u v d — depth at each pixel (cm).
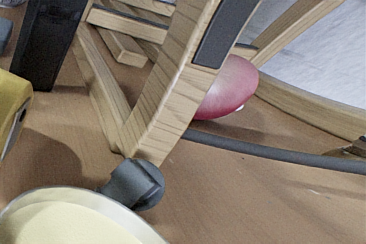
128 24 45.5
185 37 17.9
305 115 41.4
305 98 42.1
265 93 45.9
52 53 26.0
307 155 24.6
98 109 27.7
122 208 13.3
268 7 57.8
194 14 17.7
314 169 31.3
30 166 19.8
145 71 43.1
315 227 23.7
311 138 37.6
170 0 84.2
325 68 48.2
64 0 23.1
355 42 47.3
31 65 26.1
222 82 29.5
